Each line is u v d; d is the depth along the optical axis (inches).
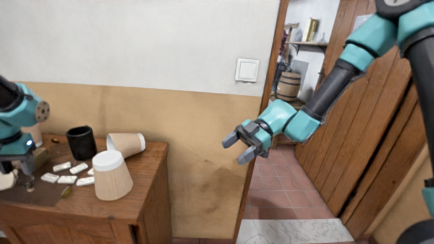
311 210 58.23
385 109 41.19
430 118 9.59
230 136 20.39
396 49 38.52
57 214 16.39
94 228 18.65
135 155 25.96
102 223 18.26
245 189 36.59
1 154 14.26
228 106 28.78
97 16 22.37
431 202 8.11
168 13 22.71
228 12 22.93
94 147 24.15
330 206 58.25
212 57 25.40
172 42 24.31
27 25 22.10
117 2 21.81
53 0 21.08
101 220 16.82
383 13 12.62
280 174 74.35
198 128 30.34
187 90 27.40
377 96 43.68
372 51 14.35
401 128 38.06
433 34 9.88
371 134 44.88
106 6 21.92
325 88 17.00
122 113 28.63
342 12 57.86
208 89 27.45
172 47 24.60
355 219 49.31
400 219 40.14
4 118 11.66
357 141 49.48
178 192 36.75
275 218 54.51
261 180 70.04
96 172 17.25
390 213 43.04
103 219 16.76
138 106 28.21
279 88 86.10
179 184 35.77
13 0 20.48
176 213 39.65
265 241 47.45
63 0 21.20
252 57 25.59
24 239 20.15
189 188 36.34
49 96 26.80
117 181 18.19
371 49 14.14
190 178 35.16
